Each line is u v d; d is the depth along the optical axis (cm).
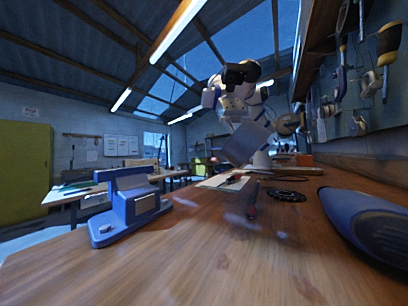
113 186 26.8
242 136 18.8
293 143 310.8
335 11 46.7
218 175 70.8
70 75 231.7
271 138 345.0
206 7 142.2
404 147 33.9
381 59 27.0
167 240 18.6
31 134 204.2
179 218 25.0
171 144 518.8
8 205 181.7
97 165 305.3
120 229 20.2
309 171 57.1
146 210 23.6
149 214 24.6
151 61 160.3
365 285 11.1
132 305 10.6
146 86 301.8
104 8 145.7
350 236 13.9
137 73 190.5
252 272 12.9
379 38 27.3
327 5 44.6
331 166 78.7
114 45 201.3
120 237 19.6
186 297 11.0
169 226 22.3
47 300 11.4
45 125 217.3
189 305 10.4
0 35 153.1
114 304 10.8
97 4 141.6
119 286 12.3
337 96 43.7
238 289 11.4
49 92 258.6
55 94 268.7
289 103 313.8
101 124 319.8
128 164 142.6
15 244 138.6
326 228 19.1
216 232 19.8
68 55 199.0
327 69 68.1
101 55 211.4
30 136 203.2
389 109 33.2
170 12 150.2
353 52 45.2
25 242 141.1
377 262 13.1
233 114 31.6
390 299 10.0
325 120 78.8
